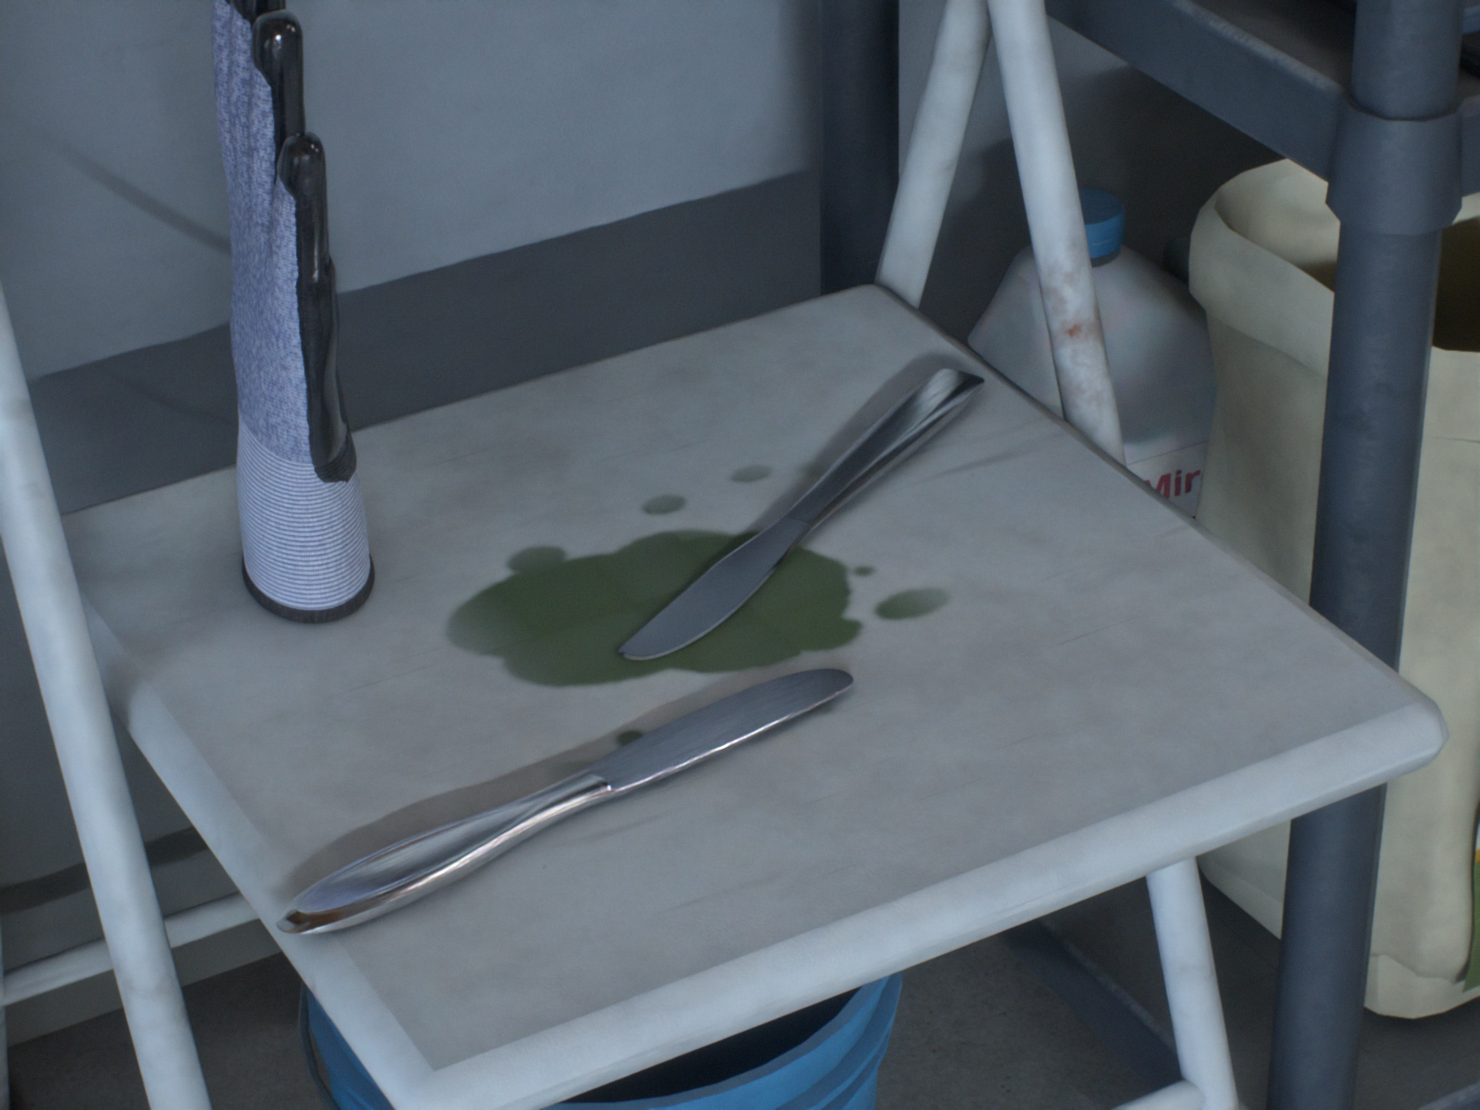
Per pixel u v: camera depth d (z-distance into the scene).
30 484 1.134
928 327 1.382
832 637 1.183
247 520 1.197
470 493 1.276
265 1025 1.688
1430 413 1.332
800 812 1.097
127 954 1.173
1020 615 1.195
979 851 1.077
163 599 1.217
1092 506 1.257
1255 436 1.444
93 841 1.163
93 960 1.533
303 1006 1.399
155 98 1.472
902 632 1.187
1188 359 1.595
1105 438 1.330
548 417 1.325
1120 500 1.261
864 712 1.145
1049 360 1.577
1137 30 1.299
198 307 1.533
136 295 1.514
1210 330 1.455
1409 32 1.154
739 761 1.122
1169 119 1.779
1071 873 1.078
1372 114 1.174
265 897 1.074
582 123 1.592
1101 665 1.166
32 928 1.651
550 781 1.115
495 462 1.295
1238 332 1.432
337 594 1.197
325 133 1.524
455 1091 0.988
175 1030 1.182
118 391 1.533
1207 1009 1.388
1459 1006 1.527
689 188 1.642
